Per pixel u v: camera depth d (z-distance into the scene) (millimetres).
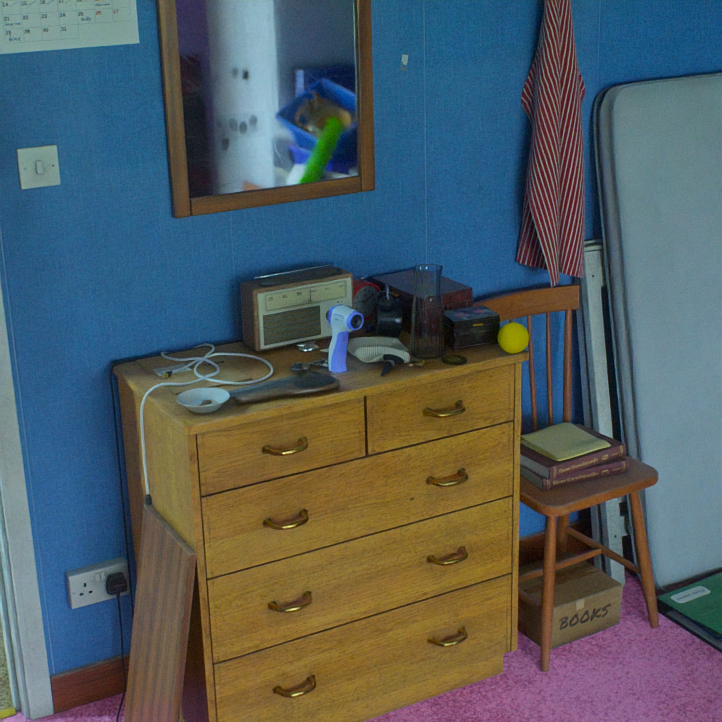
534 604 3281
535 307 3438
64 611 3108
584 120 3438
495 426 2993
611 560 3623
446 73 3195
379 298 3087
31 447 2950
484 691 3201
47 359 2909
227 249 3045
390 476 2889
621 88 3359
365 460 2844
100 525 3089
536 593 3391
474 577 3093
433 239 3314
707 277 3545
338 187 3116
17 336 2861
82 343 2938
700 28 3538
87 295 2912
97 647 3179
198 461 2645
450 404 2912
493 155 3330
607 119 3381
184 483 2686
